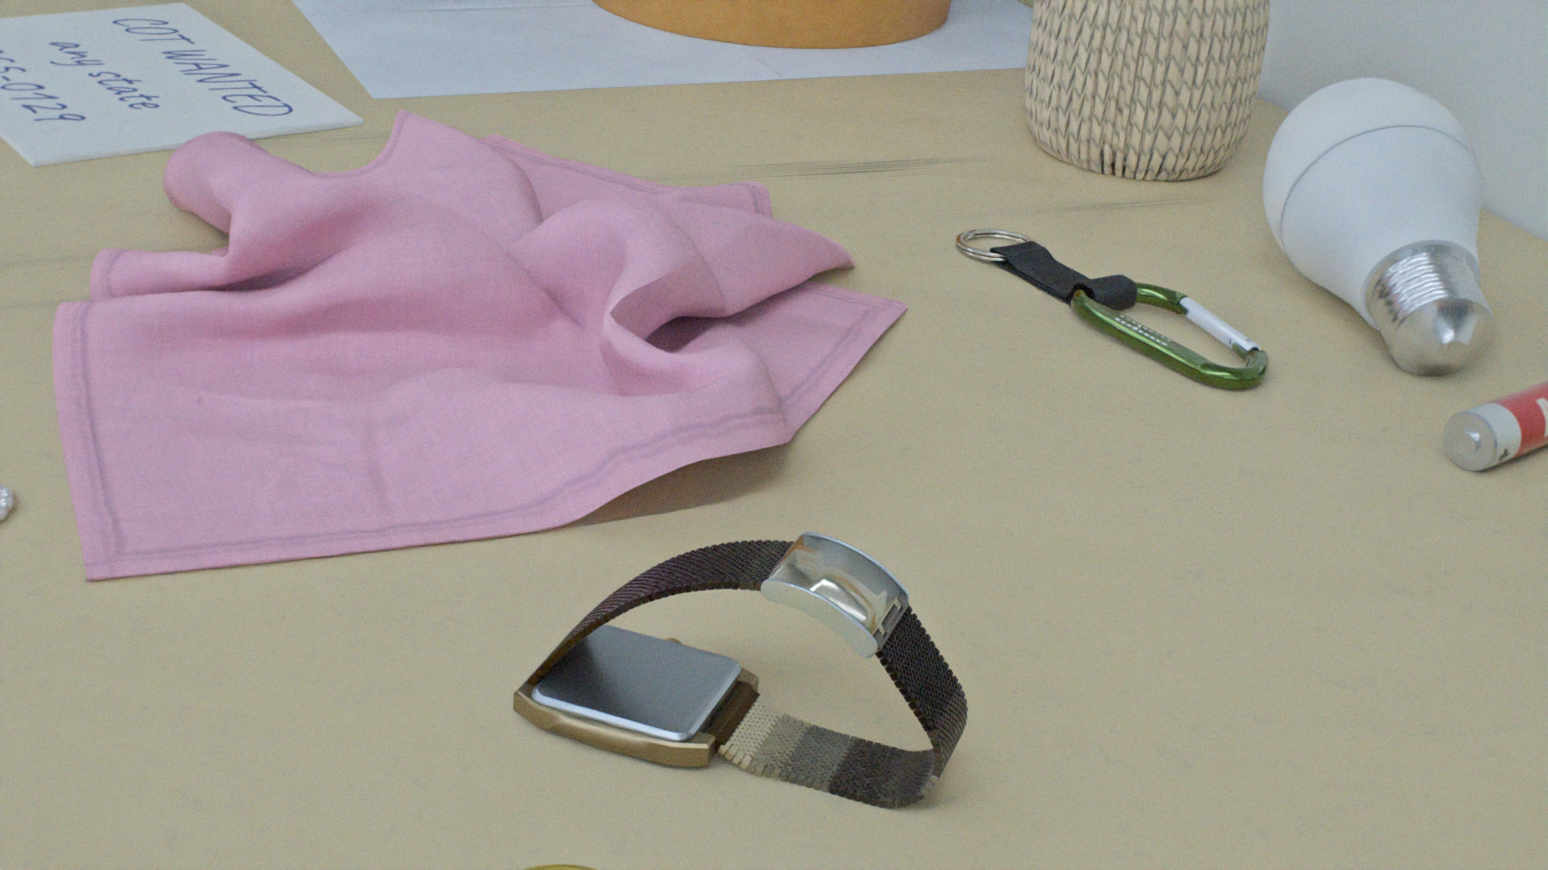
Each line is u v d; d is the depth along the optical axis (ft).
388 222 1.622
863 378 1.708
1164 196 2.187
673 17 2.592
